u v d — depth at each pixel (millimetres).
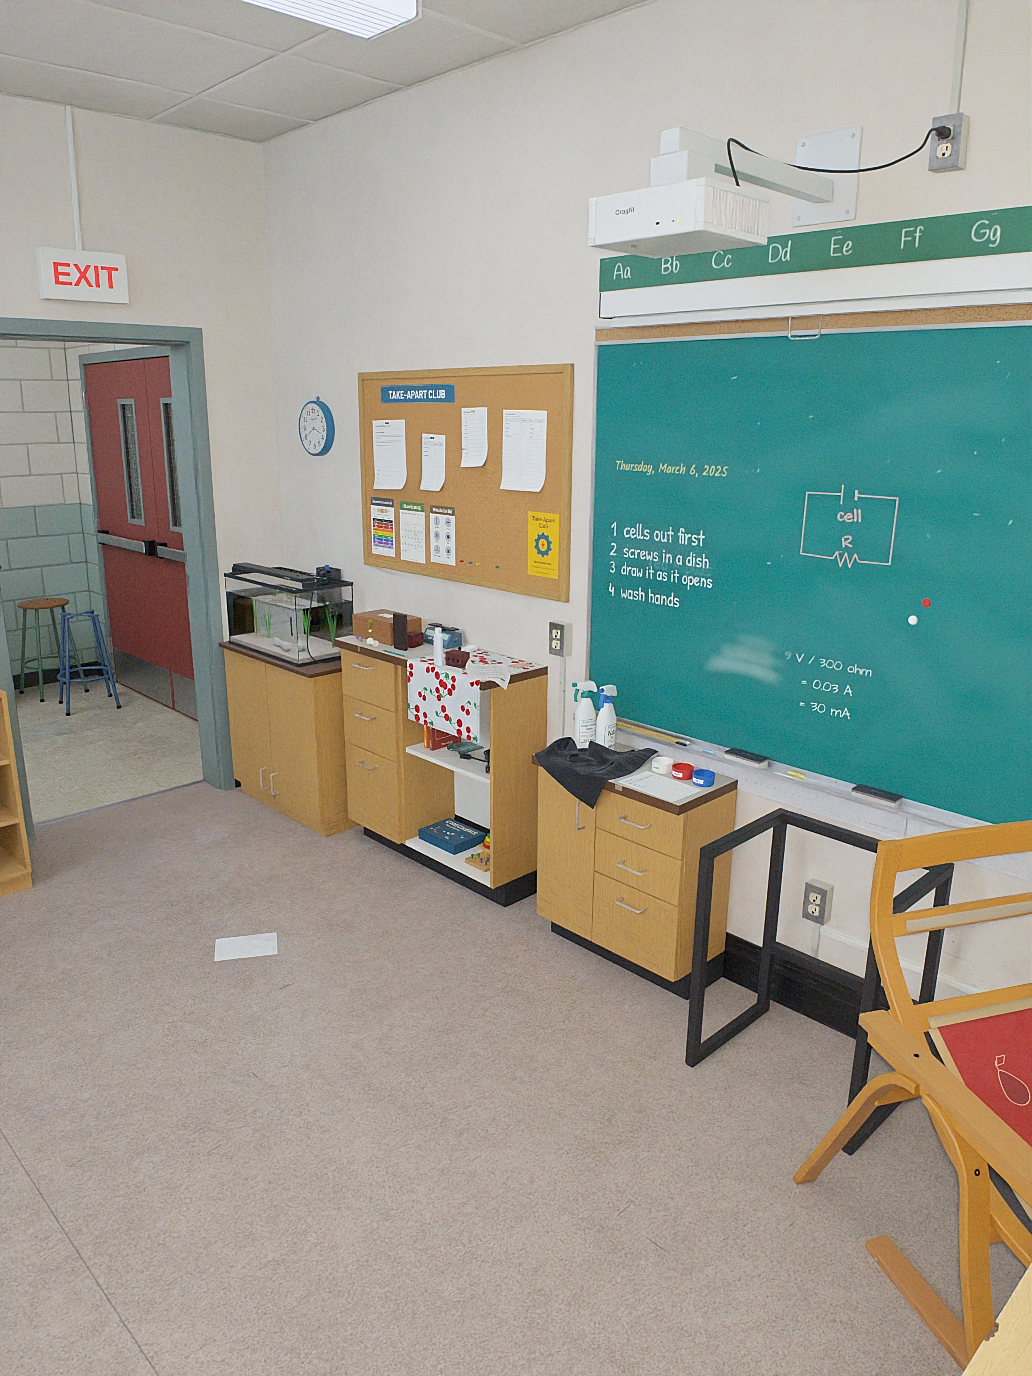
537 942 3406
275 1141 2450
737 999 3075
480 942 3404
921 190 2305
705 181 1898
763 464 2747
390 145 3631
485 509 3607
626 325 2925
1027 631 2315
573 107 2995
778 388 2668
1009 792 2416
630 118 2855
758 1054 2806
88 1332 1908
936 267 2217
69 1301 1977
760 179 2243
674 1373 1843
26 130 3569
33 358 6102
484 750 3806
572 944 3395
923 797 2585
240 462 4469
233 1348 1885
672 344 2889
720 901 3086
